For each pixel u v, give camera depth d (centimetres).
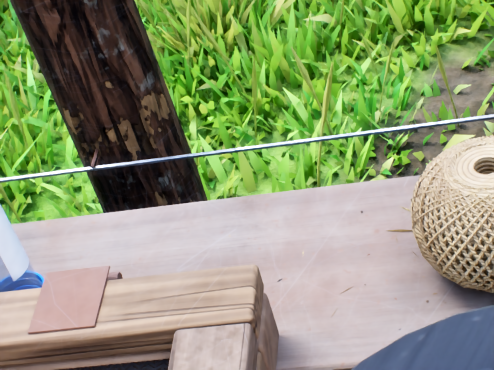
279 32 226.0
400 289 61.0
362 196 67.5
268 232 67.0
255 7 238.7
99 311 57.0
